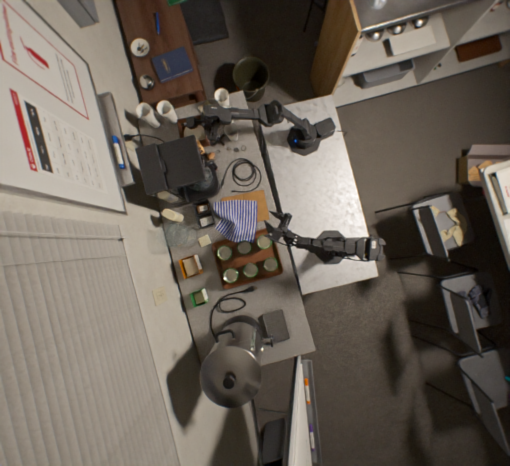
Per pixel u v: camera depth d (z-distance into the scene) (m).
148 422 0.714
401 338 2.150
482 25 1.733
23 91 0.624
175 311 1.164
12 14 0.653
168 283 1.174
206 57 2.240
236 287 1.263
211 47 2.243
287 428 0.862
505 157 2.158
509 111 2.220
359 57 1.726
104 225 0.756
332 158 1.443
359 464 2.113
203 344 1.253
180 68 1.399
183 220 1.275
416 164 2.204
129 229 0.958
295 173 1.440
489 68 2.234
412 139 2.212
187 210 1.277
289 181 1.438
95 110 0.926
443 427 2.124
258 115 1.071
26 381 0.429
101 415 0.560
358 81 2.108
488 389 1.695
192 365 1.181
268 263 1.254
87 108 0.878
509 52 2.115
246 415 1.873
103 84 1.069
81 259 0.631
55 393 0.468
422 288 2.165
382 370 2.141
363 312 2.159
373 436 2.121
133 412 0.659
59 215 0.639
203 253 1.269
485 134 2.213
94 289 0.648
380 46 1.728
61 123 0.723
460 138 2.212
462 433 2.122
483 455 2.116
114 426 0.583
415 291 2.165
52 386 0.468
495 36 2.101
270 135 1.448
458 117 2.219
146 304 0.932
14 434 0.401
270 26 2.250
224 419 1.398
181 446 0.902
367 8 1.324
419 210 1.565
